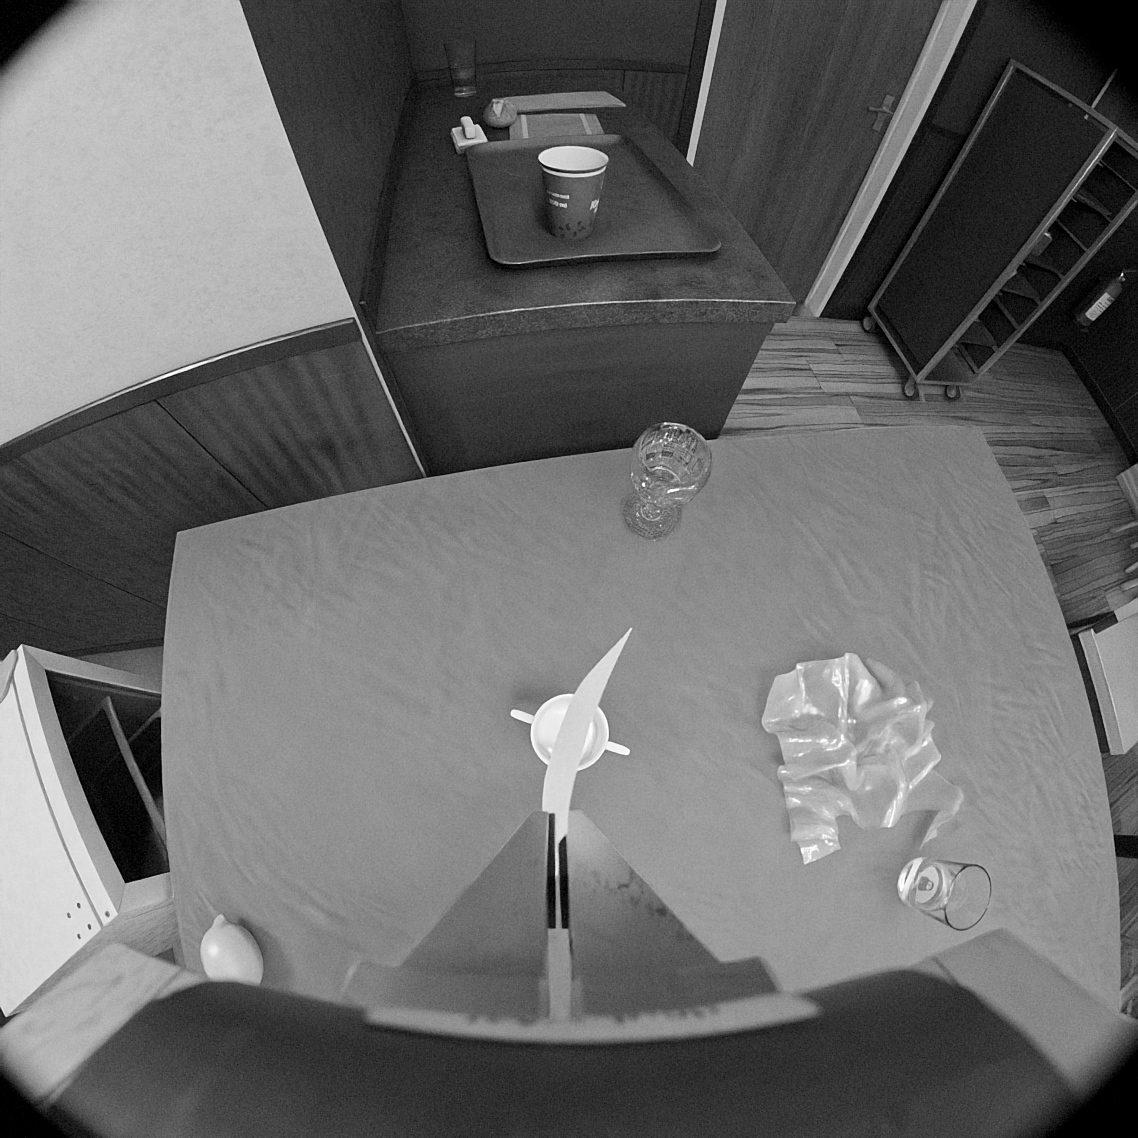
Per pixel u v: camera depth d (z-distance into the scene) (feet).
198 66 0.542
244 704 1.716
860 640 1.845
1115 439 5.975
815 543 2.007
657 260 1.767
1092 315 5.119
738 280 1.738
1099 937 1.190
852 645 1.837
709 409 2.421
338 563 1.948
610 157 2.166
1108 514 5.255
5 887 1.123
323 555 1.961
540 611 1.885
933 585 1.940
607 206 1.920
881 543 2.015
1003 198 3.061
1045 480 5.412
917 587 1.935
